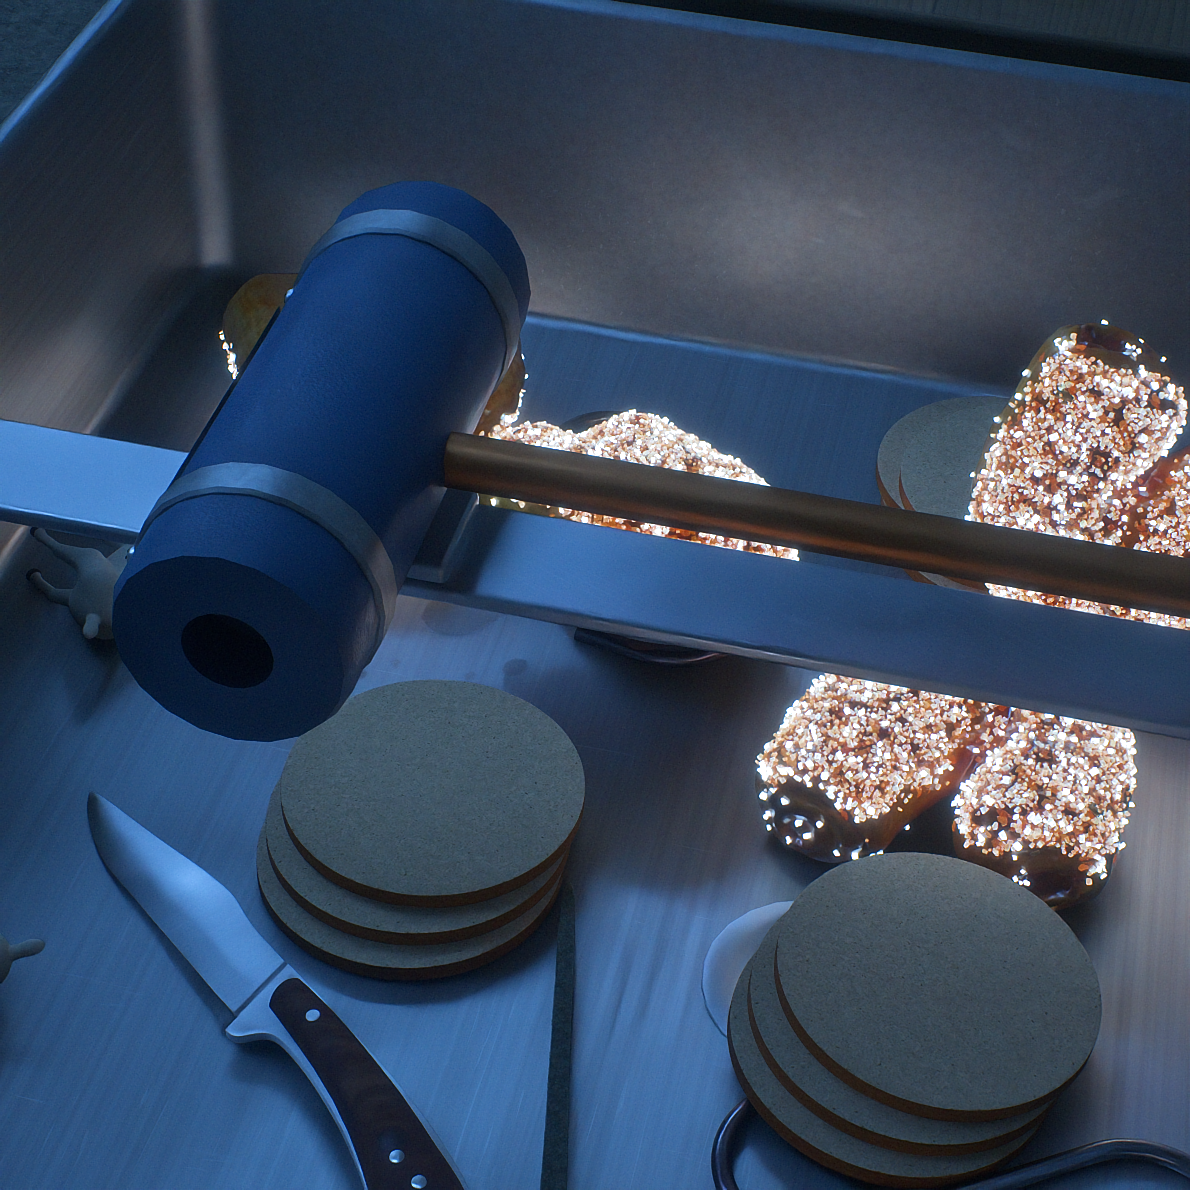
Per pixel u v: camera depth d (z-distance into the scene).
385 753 0.790
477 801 0.775
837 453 0.959
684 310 1.004
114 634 0.588
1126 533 0.799
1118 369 0.780
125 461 0.686
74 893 0.764
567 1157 0.679
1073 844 0.751
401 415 0.621
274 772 0.809
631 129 0.955
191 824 0.789
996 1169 0.694
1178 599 0.609
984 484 0.806
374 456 0.605
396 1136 0.671
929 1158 0.688
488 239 0.687
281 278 0.947
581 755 0.821
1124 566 0.611
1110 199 0.926
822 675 0.857
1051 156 0.920
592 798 0.805
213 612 0.575
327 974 0.742
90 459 0.686
